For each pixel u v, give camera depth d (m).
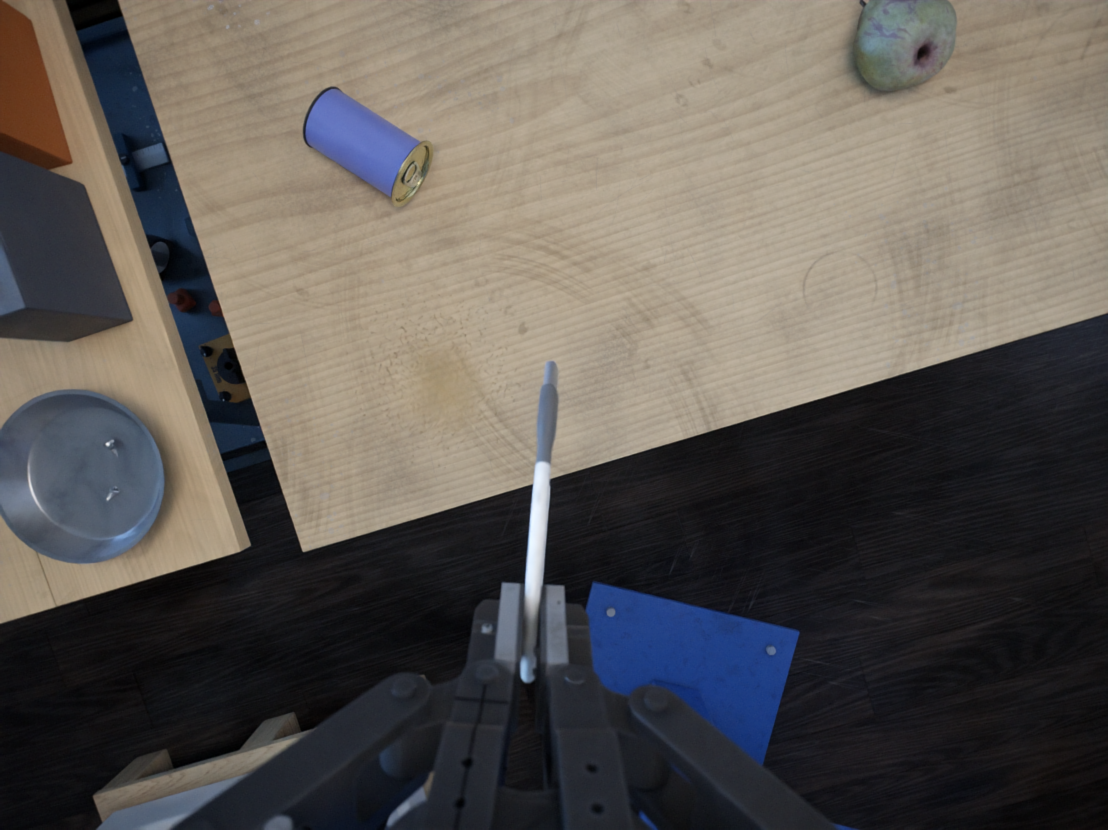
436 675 1.462
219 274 0.627
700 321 0.624
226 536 0.626
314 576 1.449
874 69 0.564
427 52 0.609
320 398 0.635
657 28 0.604
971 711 1.452
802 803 0.134
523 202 0.618
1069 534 1.419
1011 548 1.423
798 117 0.609
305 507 0.643
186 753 1.484
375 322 0.628
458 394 0.632
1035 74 0.603
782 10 0.602
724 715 1.448
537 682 0.184
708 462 1.418
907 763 1.463
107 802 1.352
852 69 0.605
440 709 0.157
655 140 0.612
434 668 1.461
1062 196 0.611
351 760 0.137
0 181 0.501
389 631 1.456
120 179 0.613
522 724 1.468
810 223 0.616
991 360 1.393
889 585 1.433
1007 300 0.619
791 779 1.470
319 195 0.620
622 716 0.159
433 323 0.628
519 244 0.621
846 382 0.627
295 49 0.610
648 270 0.621
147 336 0.612
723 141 0.611
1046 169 0.609
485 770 0.130
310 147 0.594
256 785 0.129
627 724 0.157
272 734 1.385
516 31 0.606
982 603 1.433
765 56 0.605
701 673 1.441
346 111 0.563
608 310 0.625
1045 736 1.454
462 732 0.138
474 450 0.637
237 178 0.620
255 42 0.610
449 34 0.607
